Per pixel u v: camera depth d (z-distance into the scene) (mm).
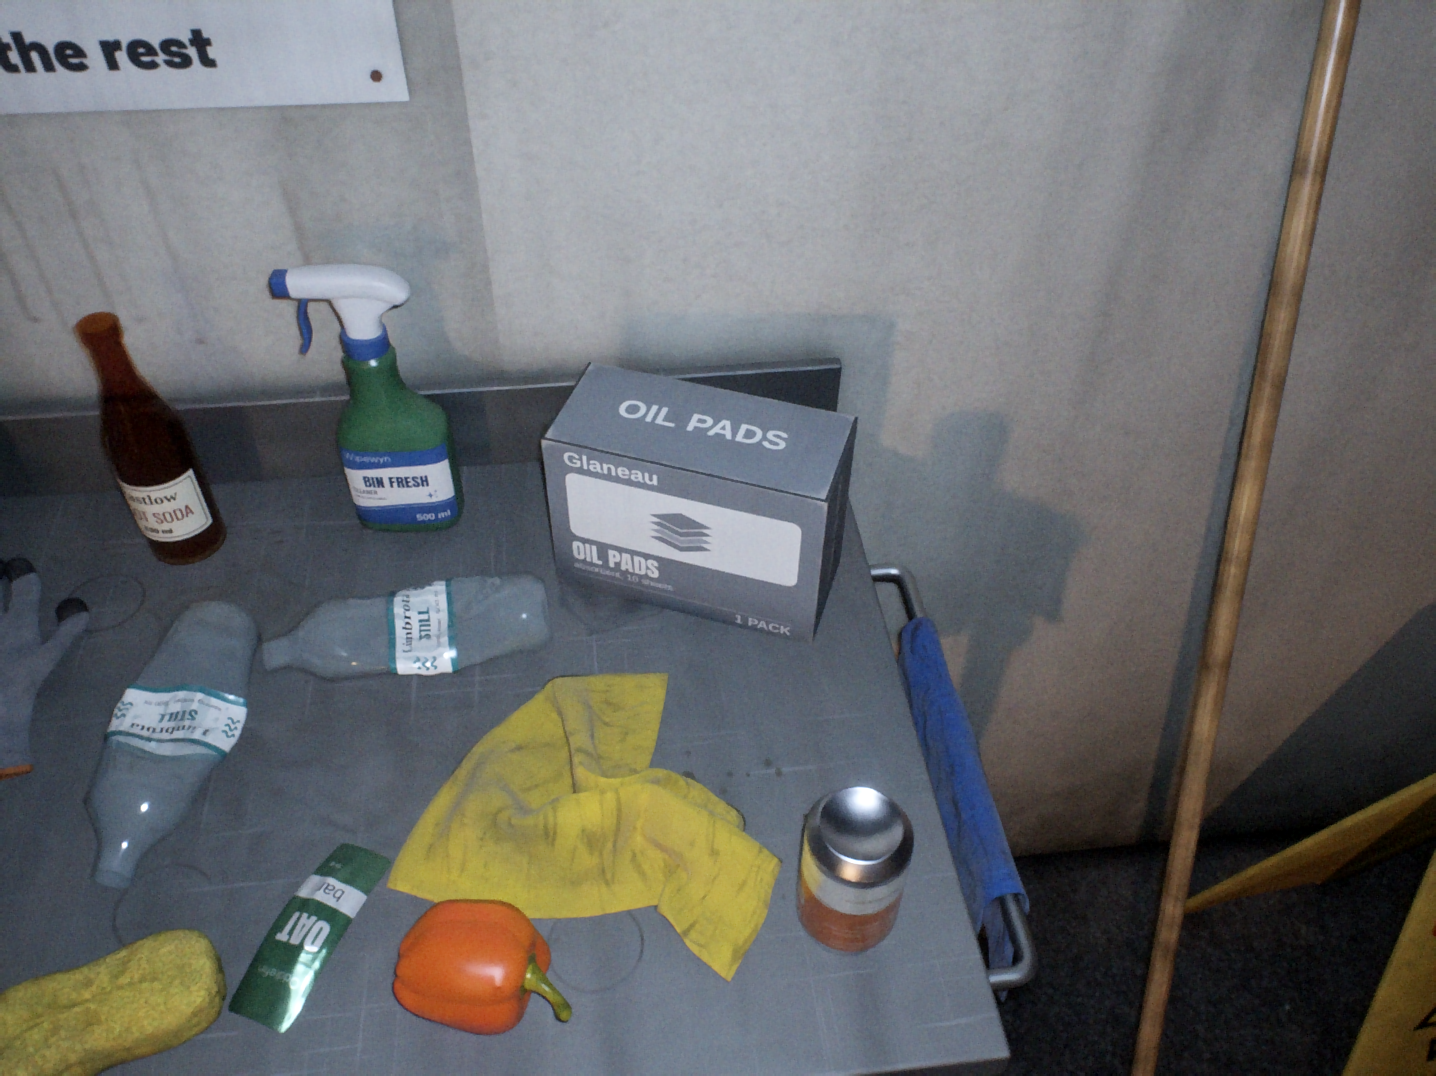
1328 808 1828
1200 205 1041
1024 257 1056
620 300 1036
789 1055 743
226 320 1003
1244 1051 1627
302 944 769
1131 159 1001
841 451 894
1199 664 1523
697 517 907
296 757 889
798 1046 747
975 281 1067
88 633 969
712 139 942
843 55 907
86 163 896
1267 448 1033
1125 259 1071
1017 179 1000
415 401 978
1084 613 1422
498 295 1018
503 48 873
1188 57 944
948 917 808
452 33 861
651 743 898
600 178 953
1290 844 1847
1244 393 1203
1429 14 944
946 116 953
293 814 856
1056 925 1747
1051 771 1661
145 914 802
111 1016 711
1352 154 1024
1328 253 1094
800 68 910
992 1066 752
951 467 1226
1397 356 1193
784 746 902
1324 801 1812
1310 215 952
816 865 723
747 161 959
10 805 858
